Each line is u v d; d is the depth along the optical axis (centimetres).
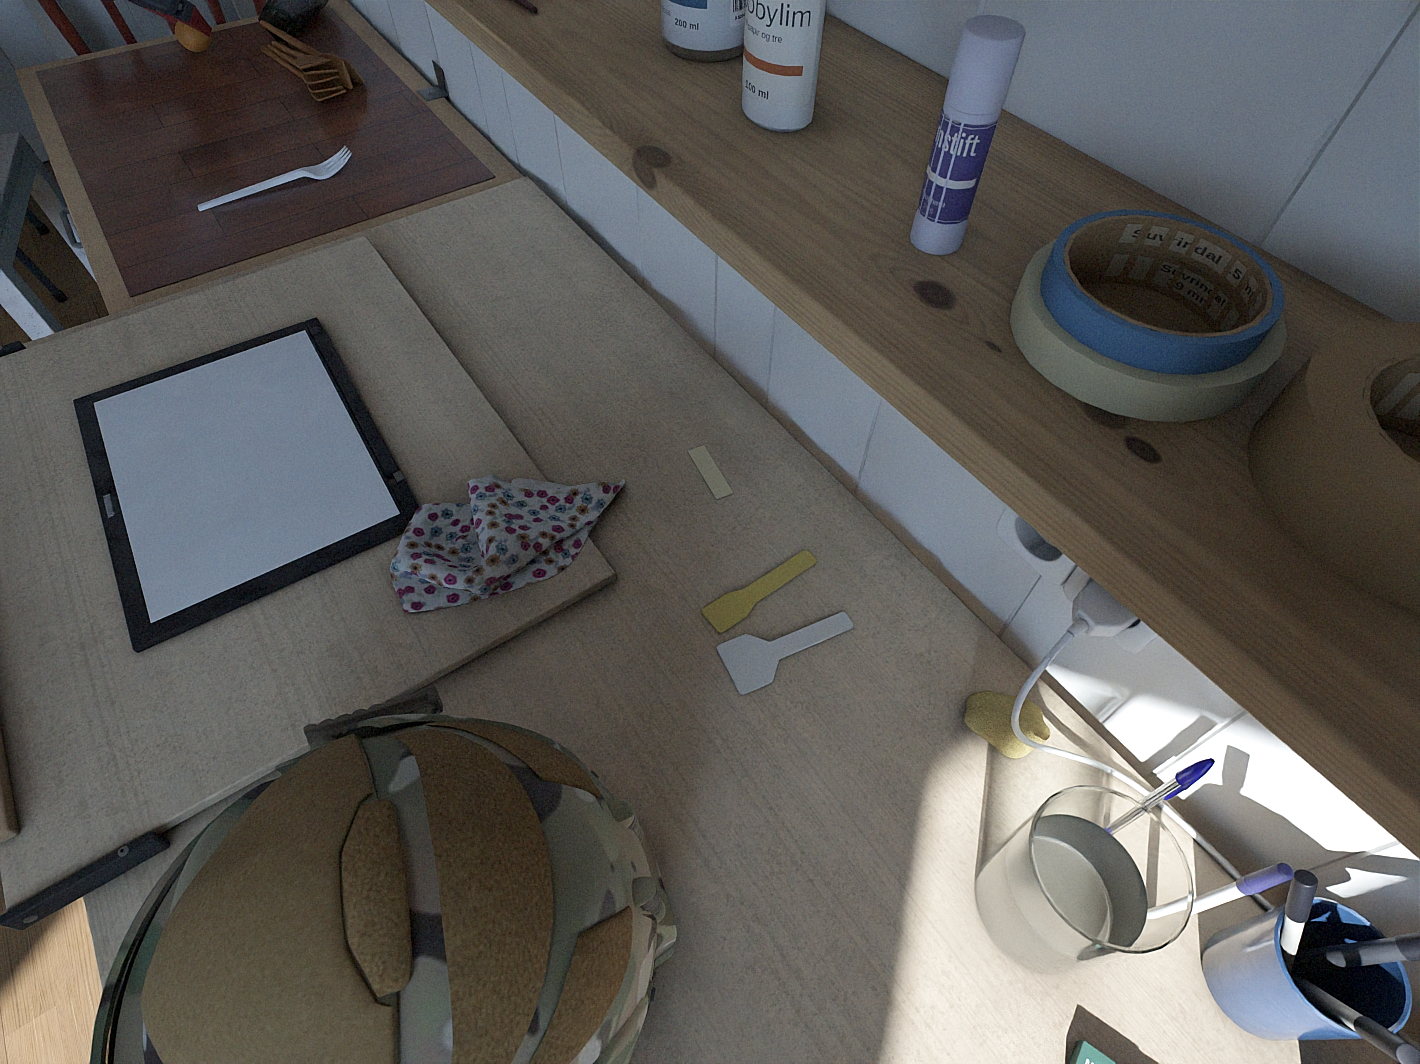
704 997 52.0
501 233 102.9
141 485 74.0
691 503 76.6
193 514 72.0
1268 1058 50.4
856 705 64.3
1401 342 28.7
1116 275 36.1
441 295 95.2
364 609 67.3
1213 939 53.4
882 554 73.2
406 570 67.5
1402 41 31.0
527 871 34.4
